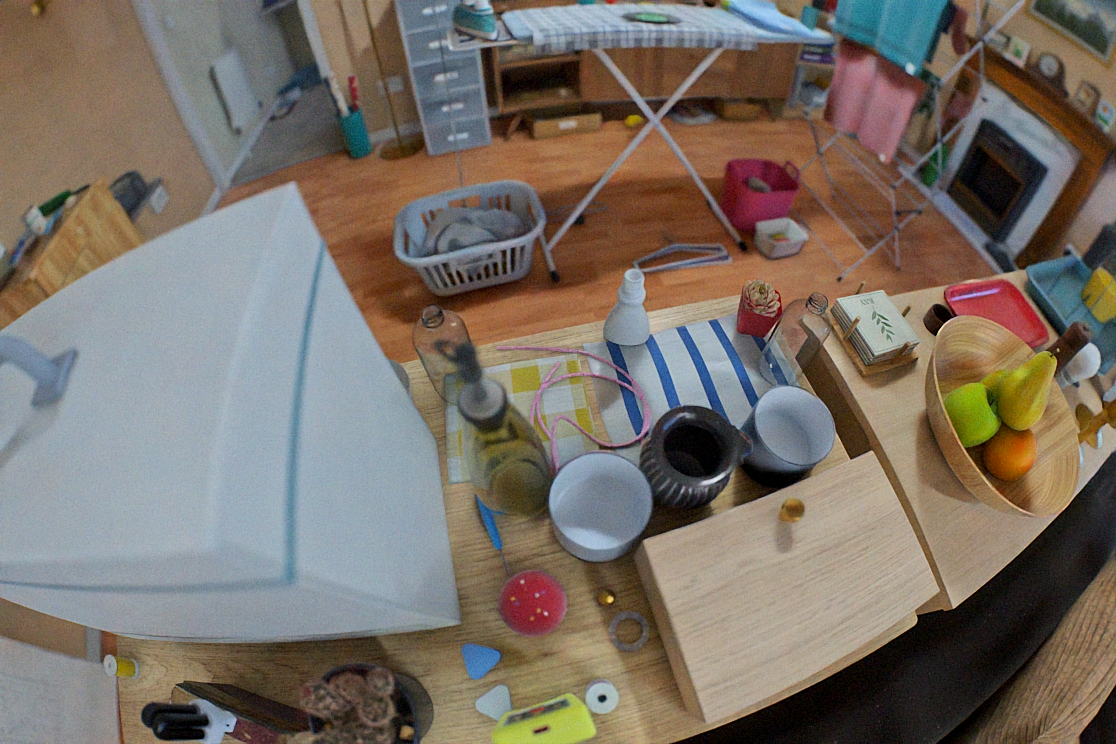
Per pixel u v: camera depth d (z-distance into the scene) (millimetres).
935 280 1686
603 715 341
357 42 1913
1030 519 359
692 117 2437
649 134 2353
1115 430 403
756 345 569
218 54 2119
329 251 1855
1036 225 1567
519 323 1565
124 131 1323
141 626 243
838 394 519
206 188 2149
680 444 476
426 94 1990
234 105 2332
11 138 617
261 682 341
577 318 1570
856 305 513
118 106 1238
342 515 212
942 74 1842
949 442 362
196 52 1843
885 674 352
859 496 376
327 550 184
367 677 274
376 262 1787
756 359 556
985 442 398
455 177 2135
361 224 1954
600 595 391
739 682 294
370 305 1645
